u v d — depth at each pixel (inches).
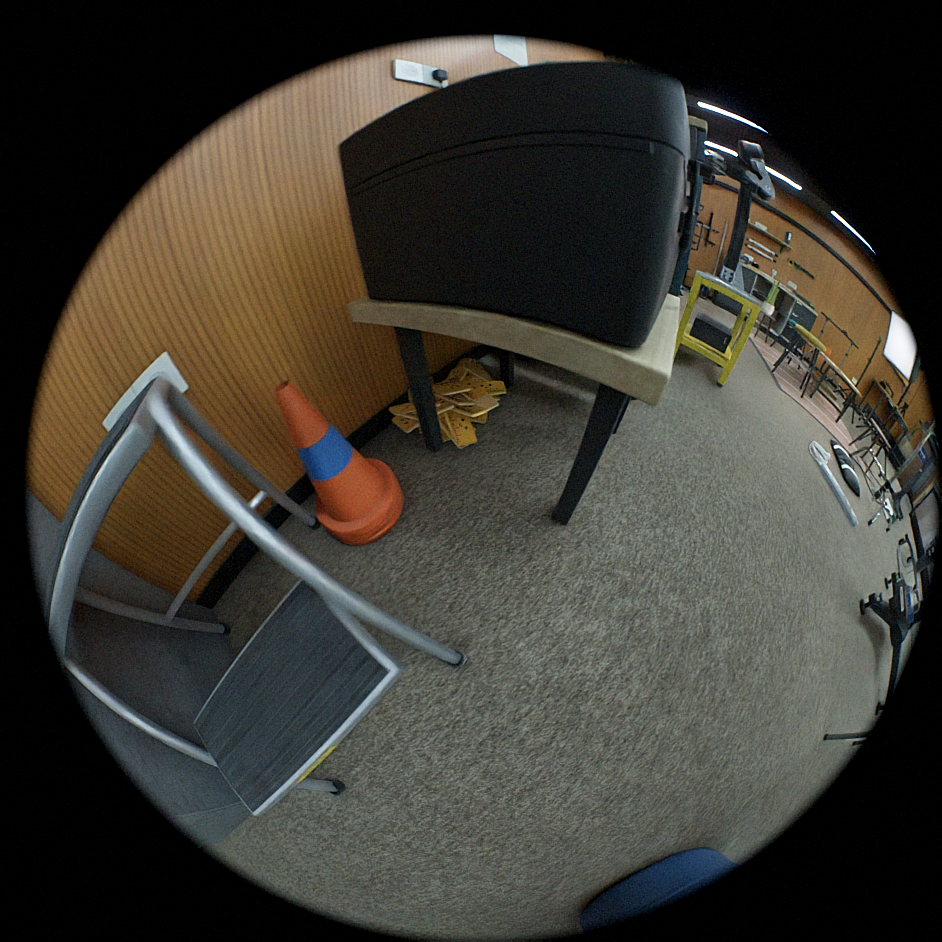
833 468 22.79
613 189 3.22
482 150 3.46
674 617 15.70
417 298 10.11
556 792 9.32
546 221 4.99
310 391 18.89
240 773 3.63
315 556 19.93
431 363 29.60
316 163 5.99
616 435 26.66
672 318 10.26
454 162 4.11
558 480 23.49
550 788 9.58
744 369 41.08
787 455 24.77
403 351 17.03
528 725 12.63
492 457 25.32
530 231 5.50
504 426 27.77
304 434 13.36
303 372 17.40
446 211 5.96
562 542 20.08
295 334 14.97
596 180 3.21
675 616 15.72
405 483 23.99
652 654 14.41
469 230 6.33
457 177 4.63
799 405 35.07
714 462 24.17
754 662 11.67
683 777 7.71
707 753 8.36
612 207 3.70
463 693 14.13
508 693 14.03
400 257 8.55
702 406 30.39
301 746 5.53
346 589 9.73
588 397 30.61
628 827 6.00
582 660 14.92
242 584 18.02
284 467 20.02
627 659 14.52
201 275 6.22
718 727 9.47
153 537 9.73
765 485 21.86
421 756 11.37
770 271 56.49
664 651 14.36
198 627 11.36
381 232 7.72
